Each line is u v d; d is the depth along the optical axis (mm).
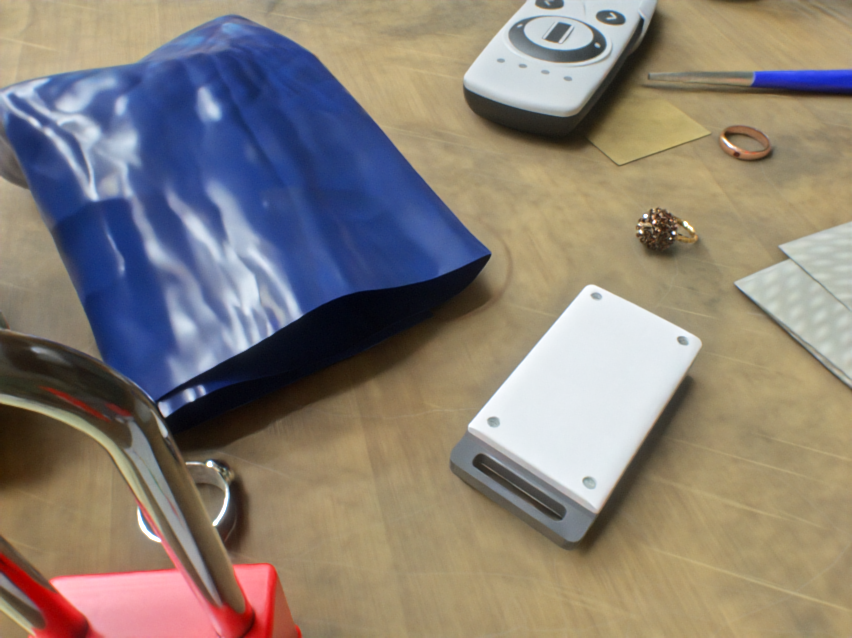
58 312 206
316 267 171
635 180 257
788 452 181
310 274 170
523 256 228
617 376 178
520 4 351
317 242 177
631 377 178
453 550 161
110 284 171
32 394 55
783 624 153
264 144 192
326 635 148
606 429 167
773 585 158
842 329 205
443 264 197
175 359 163
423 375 194
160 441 65
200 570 84
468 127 277
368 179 208
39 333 200
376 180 209
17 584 87
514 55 274
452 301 213
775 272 221
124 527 162
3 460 173
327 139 211
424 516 166
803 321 207
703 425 186
